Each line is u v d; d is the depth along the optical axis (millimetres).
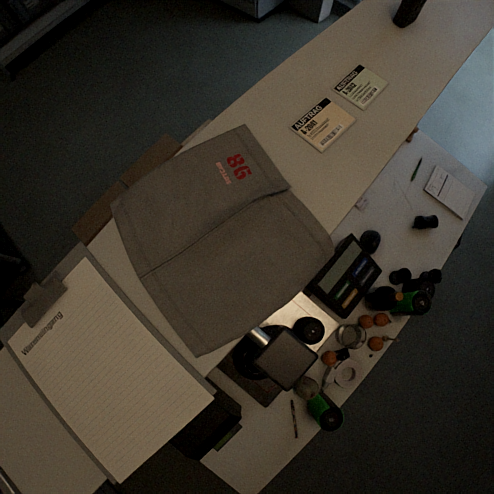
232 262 439
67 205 2089
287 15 2493
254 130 491
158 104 2265
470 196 1074
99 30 2529
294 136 487
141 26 2513
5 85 2415
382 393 1745
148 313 428
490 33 2430
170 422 388
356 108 499
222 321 421
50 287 426
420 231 1059
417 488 1589
